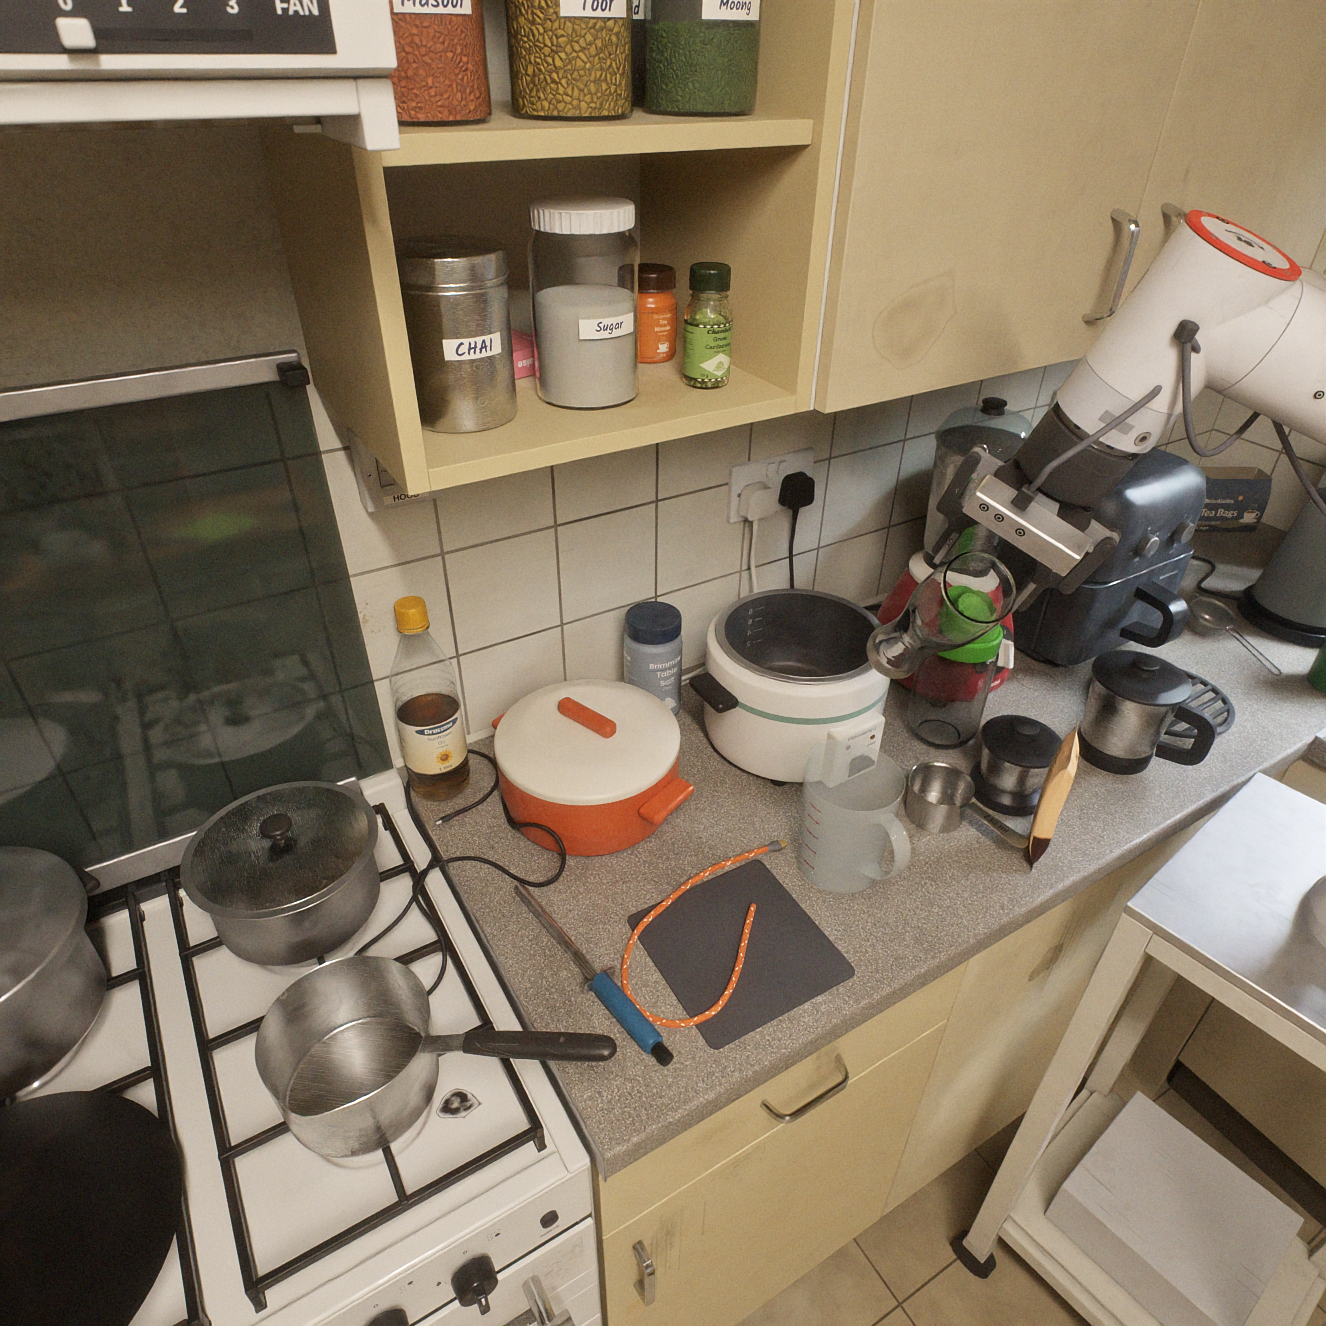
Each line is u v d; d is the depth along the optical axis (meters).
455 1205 0.775
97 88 0.386
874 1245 1.555
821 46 0.694
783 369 0.848
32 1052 0.799
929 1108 1.280
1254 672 1.398
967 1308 1.480
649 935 0.975
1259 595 1.508
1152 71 0.842
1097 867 1.070
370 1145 0.758
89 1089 0.855
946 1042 1.169
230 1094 0.852
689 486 1.219
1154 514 1.256
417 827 1.122
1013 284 0.889
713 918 0.995
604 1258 0.945
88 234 0.749
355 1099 0.807
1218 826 1.088
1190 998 1.617
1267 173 1.010
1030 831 1.113
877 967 0.948
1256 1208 1.311
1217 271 0.551
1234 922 0.971
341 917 0.919
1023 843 1.028
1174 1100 1.774
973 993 1.126
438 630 1.127
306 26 0.402
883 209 0.763
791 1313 1.471
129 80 0.394
